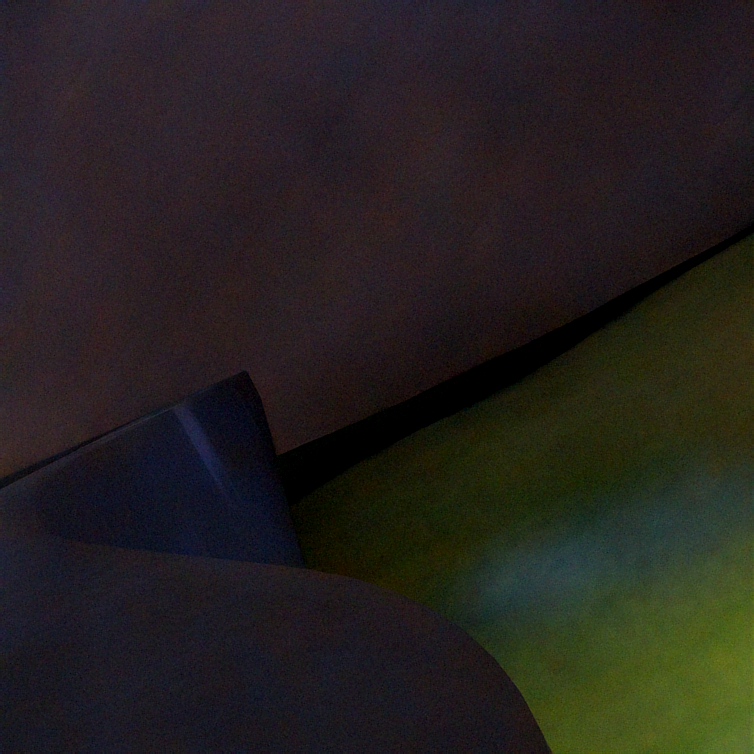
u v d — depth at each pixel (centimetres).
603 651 6.7
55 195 9.2
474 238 9.3
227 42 8.9
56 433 9.8
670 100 9.0
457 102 9.0
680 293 7.6
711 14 8.8
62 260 9.4
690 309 7.4
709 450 6.7
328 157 9.1
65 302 9.5
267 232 9.3
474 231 9.3
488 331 9.6
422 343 9.6
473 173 9.2
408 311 9.5
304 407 9.8
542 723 6.7
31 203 9.2
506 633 6.8
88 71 8.9
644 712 6.6
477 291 9.5
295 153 9.1
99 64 8.9
